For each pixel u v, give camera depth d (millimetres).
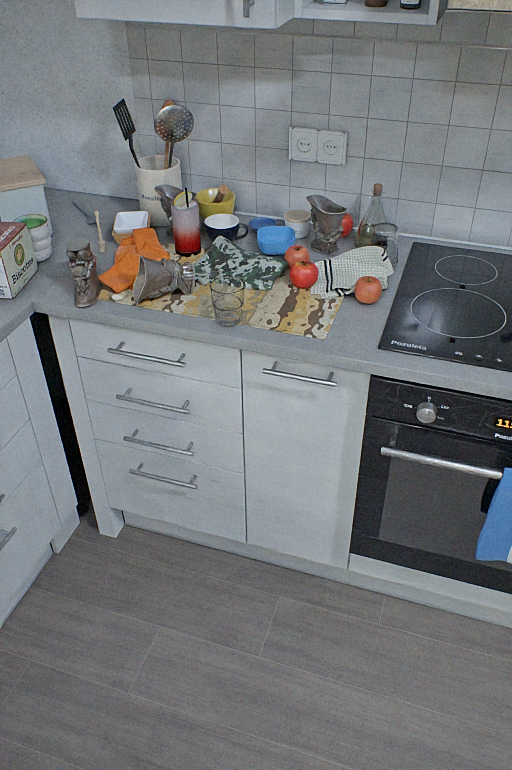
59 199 2062
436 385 1367
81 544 2149
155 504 1986
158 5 1378
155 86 1820
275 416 1618
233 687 1775
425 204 1776
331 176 1812
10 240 1556
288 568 2069
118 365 1686
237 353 1538
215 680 1790
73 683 1787
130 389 1716
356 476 1651
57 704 1743
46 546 1950
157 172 1805
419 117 1652
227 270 1666
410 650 1852
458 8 1493
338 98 1686
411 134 1681
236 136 1831
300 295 1597
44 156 2076
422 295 1582
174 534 2160
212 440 1740
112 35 1783
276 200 1906
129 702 1746
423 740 1664
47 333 2542
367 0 1418
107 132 1958
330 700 1745
